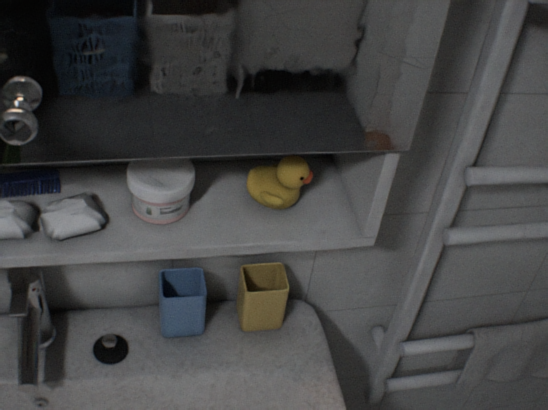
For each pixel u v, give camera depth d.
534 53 0.814
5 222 0.688
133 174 0.724
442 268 1.063
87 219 0.710
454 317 1.163
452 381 1.118
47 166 0.792
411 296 0.971
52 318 0.945
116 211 0.752
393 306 1.105
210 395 0.945
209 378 0.923
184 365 0.916
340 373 1.211
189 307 0.908
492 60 0.719
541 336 1.072
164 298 0.889
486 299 1.146
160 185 0.718
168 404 0.944
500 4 0.687
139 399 0.927
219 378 0.925
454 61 0.802
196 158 0.828
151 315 0.972
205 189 0.795
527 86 0.848
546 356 1.113
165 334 0.938
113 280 0.942
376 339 1.117
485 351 1.054
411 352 1.029
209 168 0.823
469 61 0.806
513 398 1.429
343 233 0.766
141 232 0.733
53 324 0.938
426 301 1.114
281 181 0.758
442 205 0.858
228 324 0.976
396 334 1.029
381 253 1.010
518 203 0.996
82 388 0.892
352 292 1.059
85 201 0.722
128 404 0.929
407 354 1.029
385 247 1.003
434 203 0.875
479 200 0.974
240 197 0.791
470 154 0.805
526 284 1.142
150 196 0.713
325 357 0.952
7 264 0.691
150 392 0.922
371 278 1.045
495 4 0.699
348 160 0.803
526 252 1.081
